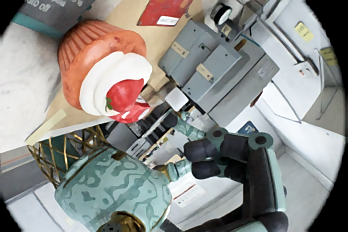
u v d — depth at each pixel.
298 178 1.379
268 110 1.722
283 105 1.101
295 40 0.439
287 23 0.404
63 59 0.094
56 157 0.466
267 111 1.802
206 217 2.432
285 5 0.319
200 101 0.636
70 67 0.082
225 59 0.231
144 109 0.215
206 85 0.268
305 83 0.590
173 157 2.409
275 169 0.052
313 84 0.520
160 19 0.177
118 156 0.444
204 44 0.245
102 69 0.087
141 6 0.135
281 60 0.674
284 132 1.680
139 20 0.152
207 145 0.082
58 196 0.397
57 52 0.103
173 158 2.409
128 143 2.815
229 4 0.285
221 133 0.083
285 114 1.197
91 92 0.093
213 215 2.330
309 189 1.078
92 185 0.369
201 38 0.243
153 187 0.412
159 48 0.250
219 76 0.249
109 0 0.103
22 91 0.098
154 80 0.364
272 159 0.056
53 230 1.677
